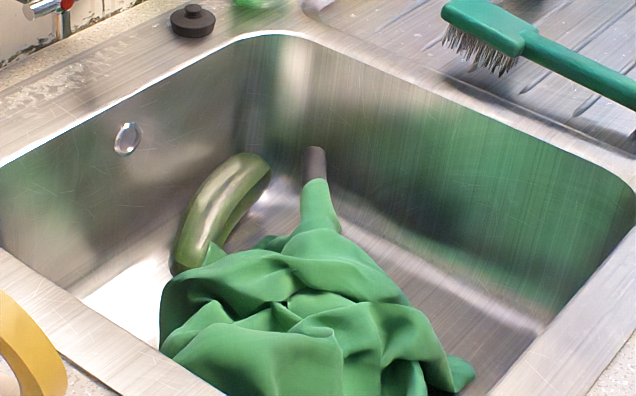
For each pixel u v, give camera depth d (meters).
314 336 0.732
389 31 0.961
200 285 0.799
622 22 1.015
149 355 0.612
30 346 0.501
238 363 0.679
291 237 0.836
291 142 0.990
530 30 0.888
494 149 0.860
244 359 0.678
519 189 0.861
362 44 0.923
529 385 0.614
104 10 0.925
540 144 0.831
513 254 0.891
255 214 0.981
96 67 0.861
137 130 0.854
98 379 0.595
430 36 0.960
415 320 0.745
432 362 0.752
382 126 0.920
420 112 0.890
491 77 0.909
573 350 0.640
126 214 0.889
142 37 0.906
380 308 0.750
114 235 0.887
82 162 0.820
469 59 0.931
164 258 0.919
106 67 0.863
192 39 0.909
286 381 0.690
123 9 0.945
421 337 0.742
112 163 0.850
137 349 0.615
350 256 0.819
